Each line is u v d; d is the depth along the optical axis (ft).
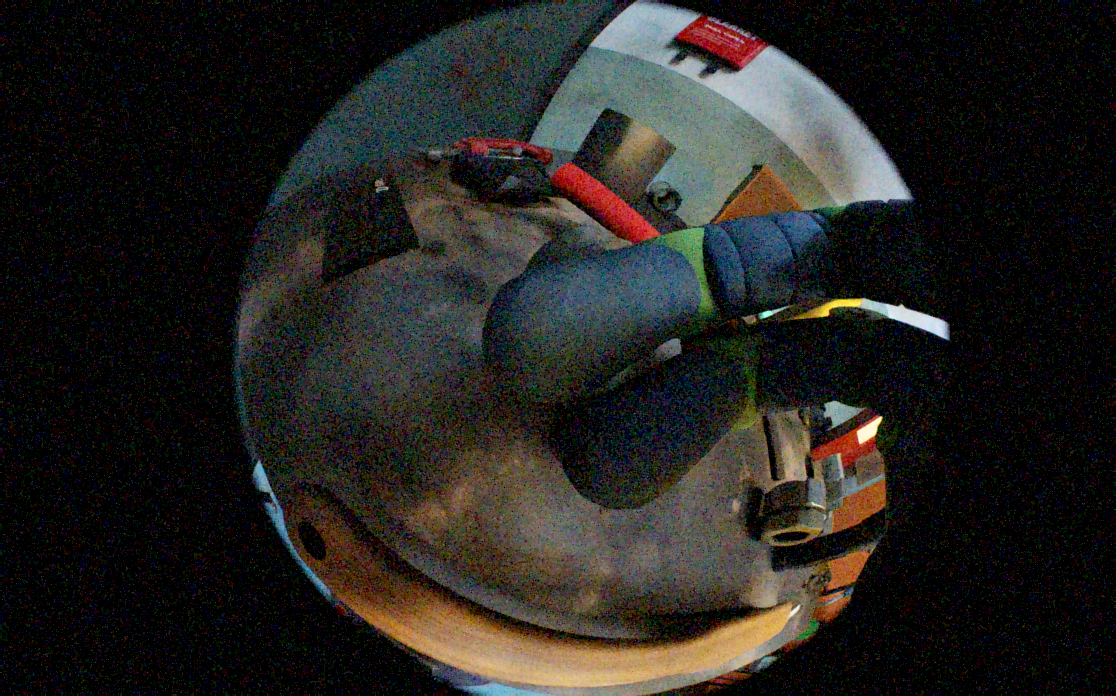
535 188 0.510
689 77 0.741
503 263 0.405
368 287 0.244
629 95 1.072
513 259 0.423
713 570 0.266
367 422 0.178
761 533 0.312
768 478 0.477
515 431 0.272
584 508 0.257
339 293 0.209
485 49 0.399
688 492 0.340
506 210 0.507
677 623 0.180
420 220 0.357
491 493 0.219
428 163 0.486
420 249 0.326
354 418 0.169
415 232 0.307
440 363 0.264
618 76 0.949
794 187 0.961
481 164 0.452
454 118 0.902
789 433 0.693
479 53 0.414
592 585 0.198
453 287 0.327
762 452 0.517
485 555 0.174
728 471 0.412
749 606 0.223
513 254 0.431
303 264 0.165
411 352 0.248
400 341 0.245
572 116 1.380
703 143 1.140
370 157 0.620
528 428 0.282
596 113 1.295
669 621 0.180
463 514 0.190
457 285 0.333
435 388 0.246
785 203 0.642
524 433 0.276
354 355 0.198
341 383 0.174
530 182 0.512
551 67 0.892
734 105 0.769
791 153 0.790
